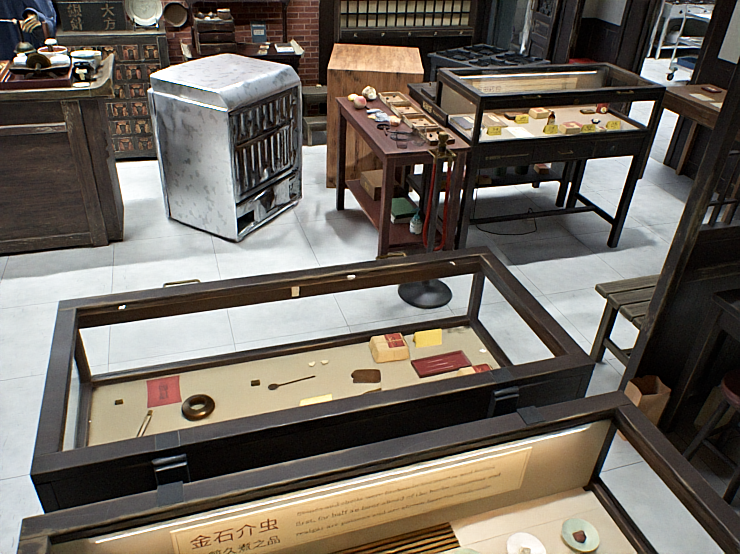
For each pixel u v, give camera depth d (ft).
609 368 10.035
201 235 13.110
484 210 14.731
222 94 11.258
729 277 8.206
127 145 15.820
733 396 7.433
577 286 12.079
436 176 10.288
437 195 10.460
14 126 10.838
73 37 14.214
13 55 12.500
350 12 17.336
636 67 19.602
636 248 13.486
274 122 12.694
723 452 8.614
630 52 19.081
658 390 8.552
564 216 14.653
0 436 8.278
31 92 10.571
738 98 6.495
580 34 19.996
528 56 16.952
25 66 10.962
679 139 17.168
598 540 4.349
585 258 13.017
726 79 15.493
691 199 7.270
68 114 11.002
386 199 11.055
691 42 24.497
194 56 15.458
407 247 11.825
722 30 15.401
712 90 15.254
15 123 10.881
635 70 19.662
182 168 12.544
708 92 15.286
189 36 16.468
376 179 13.429
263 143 12.582
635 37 18.847
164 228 13.295
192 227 13.387
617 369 10.023
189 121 11.829
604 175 16.898
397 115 12.210
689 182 16.758
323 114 18.484
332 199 14.864
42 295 11.032
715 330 7.846
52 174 11.544
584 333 10.802
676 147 17.308
